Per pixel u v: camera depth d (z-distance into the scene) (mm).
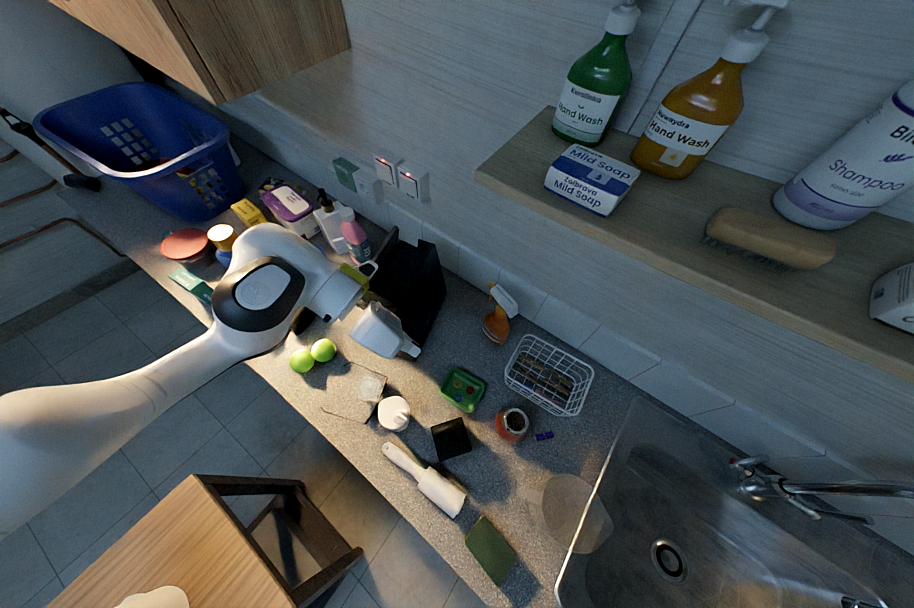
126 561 790
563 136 459
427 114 697
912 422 546
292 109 1028
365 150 930
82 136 1122
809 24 341
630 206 395
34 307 1889
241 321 403
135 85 1162
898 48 325
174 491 858
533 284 869
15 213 1657
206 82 546
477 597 1342
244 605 749
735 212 342
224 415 1686
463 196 801
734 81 342
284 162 1318
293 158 1239
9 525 293
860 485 579
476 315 985
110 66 1254
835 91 359
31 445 291
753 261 352
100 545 1426
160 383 425
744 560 862
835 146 343
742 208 394
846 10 326
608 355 861
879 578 696
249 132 1329
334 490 1518
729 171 430
